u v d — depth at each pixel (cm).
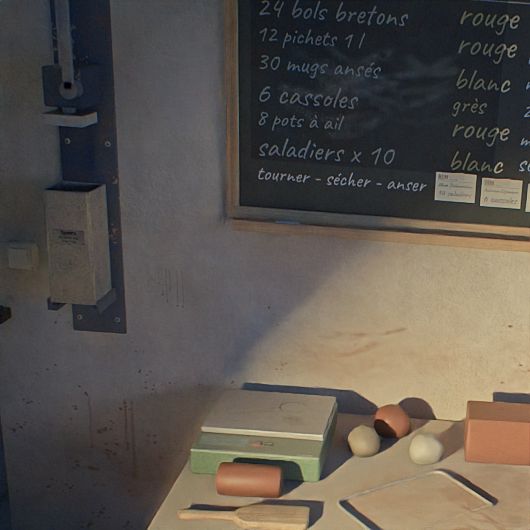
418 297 258.1
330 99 239.1
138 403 271.1
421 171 244.9
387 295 258.1
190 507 216.6
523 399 267.8
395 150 243.2
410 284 256.8
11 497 282.8
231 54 235.0
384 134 241.8
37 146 246.2
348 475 235.5
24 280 259.0
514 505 227.6
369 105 239.4
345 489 229.0
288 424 239.8
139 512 283.5
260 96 239.2
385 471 238.7
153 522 209.7
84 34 235.1
